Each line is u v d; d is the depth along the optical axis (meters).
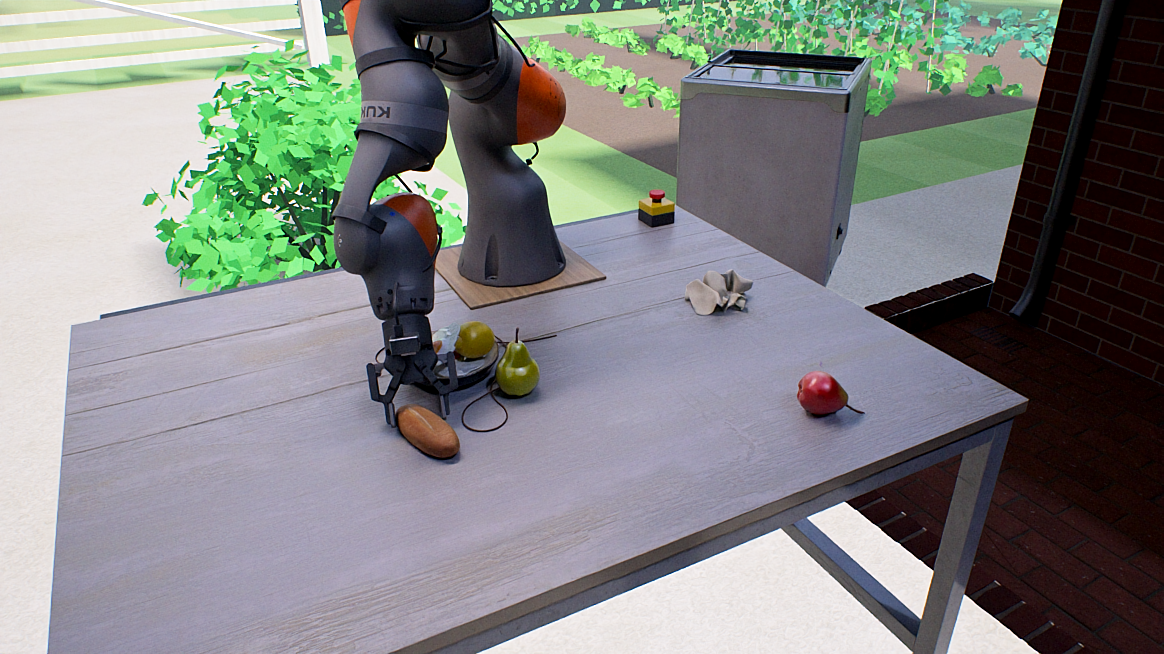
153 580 1.023
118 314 1.676
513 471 1.210
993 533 2.421
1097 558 2.325
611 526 1.104
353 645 0.933
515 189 1.699
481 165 1.685
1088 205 3.210
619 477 1.196
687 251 1.931
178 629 0.954
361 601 0.991
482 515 1.126
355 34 1.255
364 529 1.103
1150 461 2.719
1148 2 2.849
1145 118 2.950
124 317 1.657
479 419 1.329
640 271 1.833
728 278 1.697
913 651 1.682
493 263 1.756
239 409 1.360
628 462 1.226
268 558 1.056
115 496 1.166
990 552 2.352
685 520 1.113
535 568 1.037
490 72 1.459
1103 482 2.621
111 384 1.432
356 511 1.135
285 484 1.187
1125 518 2.471
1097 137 3.116
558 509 1.135
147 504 1.150
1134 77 2.949
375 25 1.244
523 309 1.673
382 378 1.442
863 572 1.823
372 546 1.074
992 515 2.489
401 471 1.212
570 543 1.076
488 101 1.522
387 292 1.266
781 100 3.044
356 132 1.272
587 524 1.108
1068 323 3.403
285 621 0.964
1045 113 3.271
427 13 1.234
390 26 1.252
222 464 1.230
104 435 1.297
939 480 2.640
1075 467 2.690
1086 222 3.233
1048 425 2.902
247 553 1.064
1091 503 2.533
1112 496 2.562
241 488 1.180
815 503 1.214
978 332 3.508
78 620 0.967
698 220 2.109
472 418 1.331
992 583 2.081
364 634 0.947
